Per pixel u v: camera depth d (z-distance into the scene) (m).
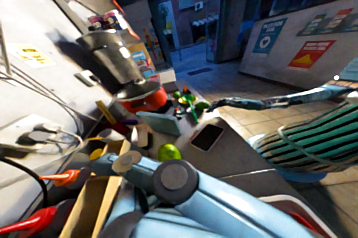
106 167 0.058
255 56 1.947
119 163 0.058
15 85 0.260
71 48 0.491
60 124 0.299
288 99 0.356
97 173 0.059
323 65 1.182
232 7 2.504
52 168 0.269
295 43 1.339
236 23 2.785
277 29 1.463
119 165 0.056
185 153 0.326
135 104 0.404
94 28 0.473
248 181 0.232
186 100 0.570
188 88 0.741
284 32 1.403
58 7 0.512
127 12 1.543
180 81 0.909
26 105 0.268
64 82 0.392
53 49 0.400
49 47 0.388
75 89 0.426
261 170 0.246
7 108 0.236
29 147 0.225
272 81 1.810
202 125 0.408
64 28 0.497
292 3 2.682
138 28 1.715
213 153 0.305
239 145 0.306
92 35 0.432
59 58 0.410
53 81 0.355
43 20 0.406
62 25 0.492
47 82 0.336
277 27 1.455
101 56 0.504
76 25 0.575
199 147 0.322
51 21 0.441
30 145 0.228
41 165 0.231
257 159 0.264
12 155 0.218
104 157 0.066
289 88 1.597
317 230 0.159
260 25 1.658
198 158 0.303
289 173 0.621
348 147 0.342
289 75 1.539
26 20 0.346
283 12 1.323
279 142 0.559
